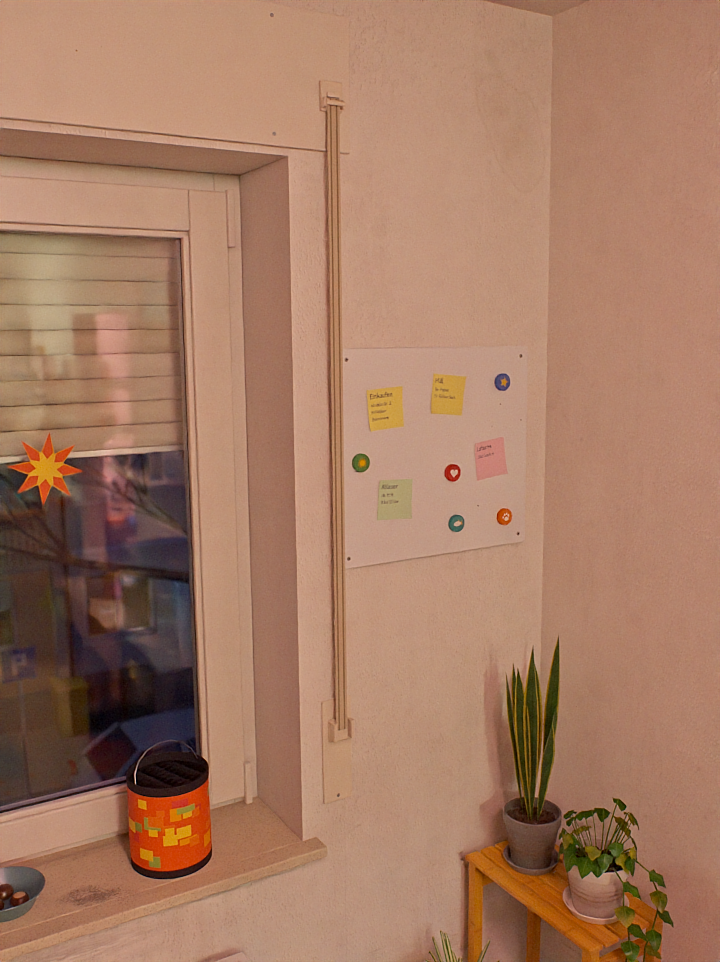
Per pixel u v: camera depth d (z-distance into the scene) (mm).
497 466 1811
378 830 1790
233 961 1595
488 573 1850
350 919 1783
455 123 1674
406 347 1669
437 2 1623
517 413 1821
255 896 1664
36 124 1309
